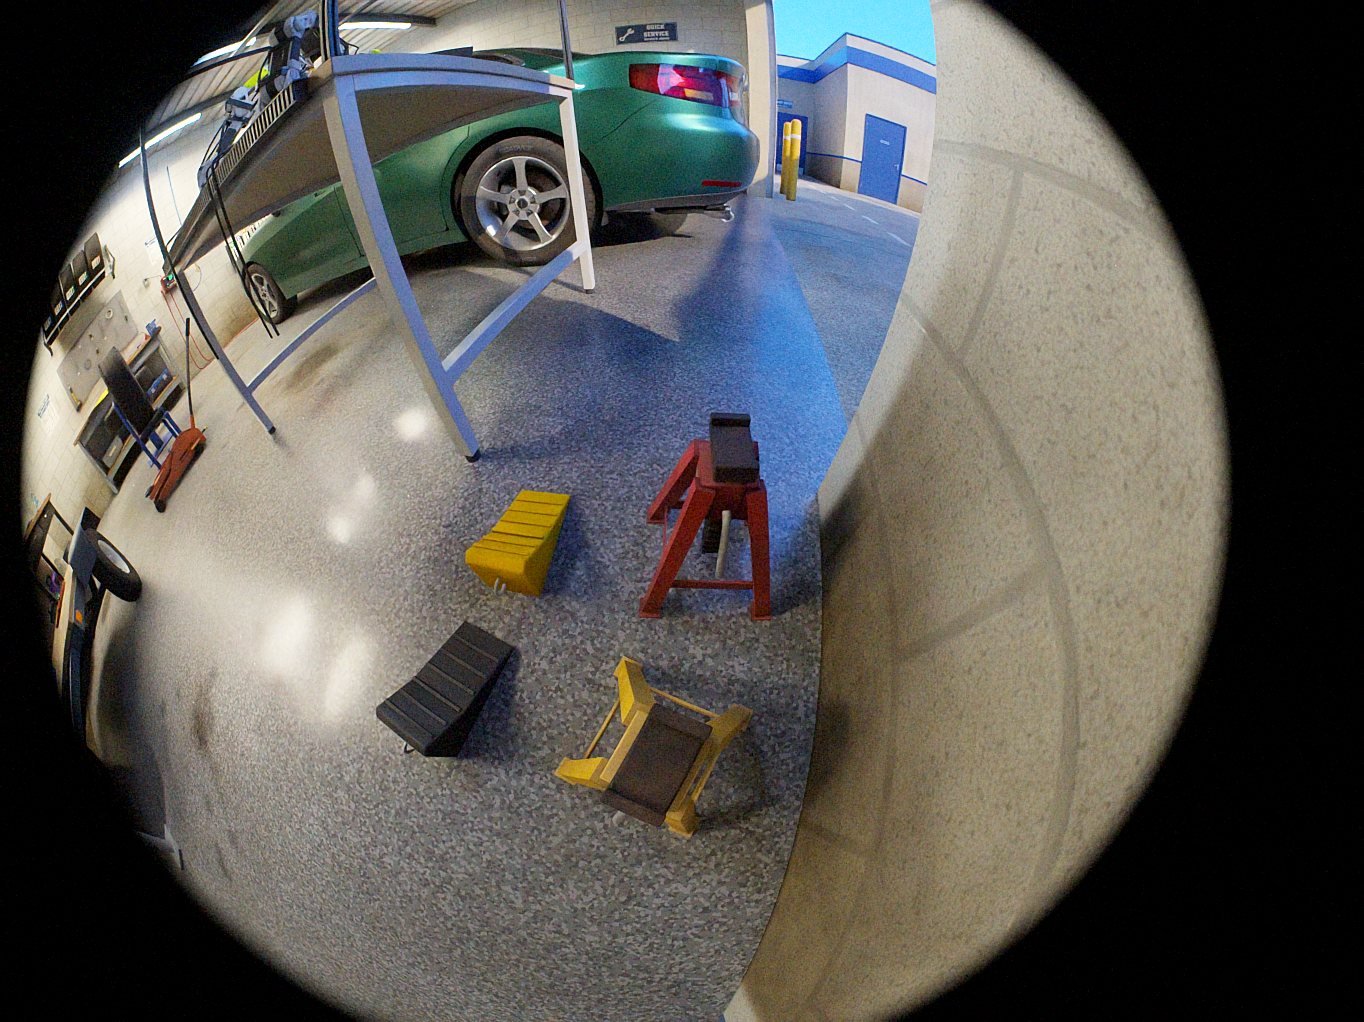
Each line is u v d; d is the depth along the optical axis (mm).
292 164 385
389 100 330
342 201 1271
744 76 923
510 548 527
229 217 404
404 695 394
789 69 5021
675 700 390
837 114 4479
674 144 1044
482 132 1009
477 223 1407
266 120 134
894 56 2169
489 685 456
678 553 438
